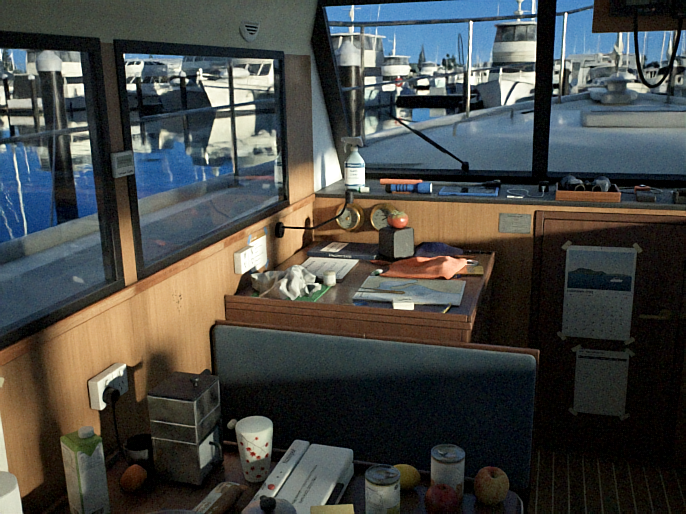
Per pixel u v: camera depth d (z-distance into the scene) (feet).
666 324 9.204
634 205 8.945
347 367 6.923
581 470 9.655
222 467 5.528
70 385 5.226
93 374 5.487
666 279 9.059
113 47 5.481
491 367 6.473
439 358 6.605
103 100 5.379
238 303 7.590
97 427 5.578
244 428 5.218
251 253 8.020
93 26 5.232
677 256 8.947
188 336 6.920
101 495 4.850
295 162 9.492
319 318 7.339
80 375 5.332
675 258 8.961
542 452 10.129
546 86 9.445
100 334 5.542
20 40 4.517
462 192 9.793
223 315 7.646
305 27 9.352
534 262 9.513
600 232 9.153
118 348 5.789
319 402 7.123
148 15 5.881
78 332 5.279
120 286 5.741
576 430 9.957
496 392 6.522
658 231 8.938
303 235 9.977
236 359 7.289
